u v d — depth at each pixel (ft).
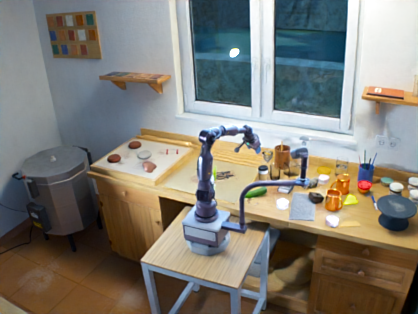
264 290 8.048
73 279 9.563
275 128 8.676
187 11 8.599
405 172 7.563
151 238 9.027
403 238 6.086
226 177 8.159
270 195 7.556
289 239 9.732
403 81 6.906
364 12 6.910
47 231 9.954
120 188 8.742
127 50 9.595
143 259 6.595
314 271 7.208
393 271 6.372
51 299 8.932
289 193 7.577
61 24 10.154
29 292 9.141
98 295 9.048
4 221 10.852
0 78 9.967
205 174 6.228
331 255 6.849
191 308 8.597
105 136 11.359
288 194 7.547
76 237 11.153
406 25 6.444
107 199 9.157
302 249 9.486
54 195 9.627
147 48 9.291
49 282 9.468
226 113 9.288
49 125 11.904
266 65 8.120
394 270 6.354
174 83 9.385
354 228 6.446
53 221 10.016
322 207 7.076
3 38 9.791
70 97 11.347
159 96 9.773
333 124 8.151
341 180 7.275
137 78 9.094
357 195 7.343
